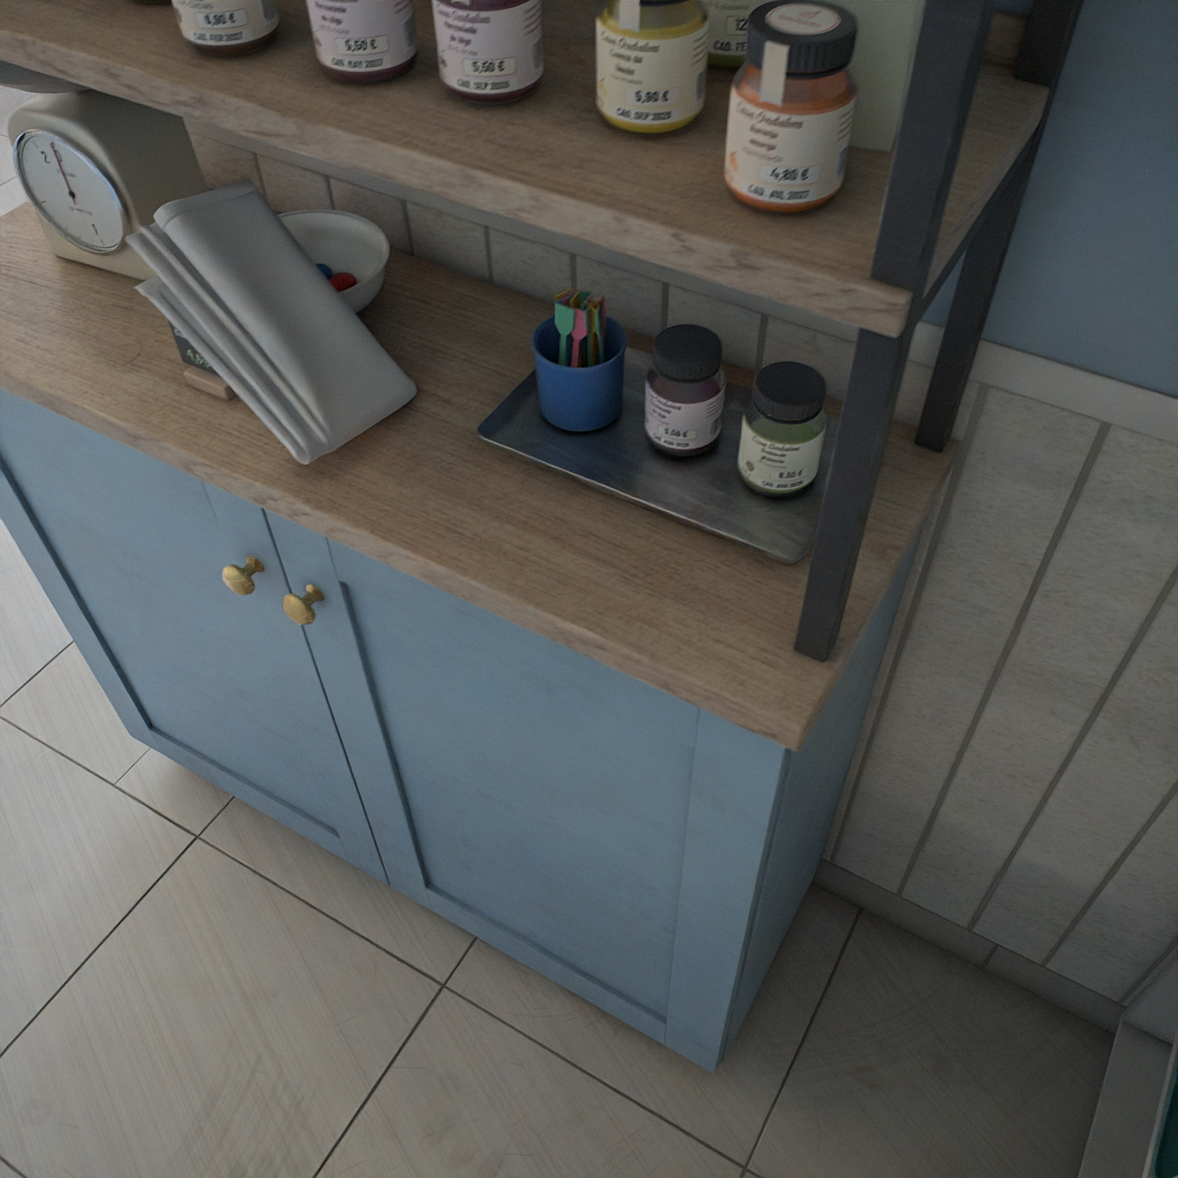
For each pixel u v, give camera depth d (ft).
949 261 2.039
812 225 1.947
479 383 3.275
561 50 2.424
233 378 2.949
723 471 3.008
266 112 2.266
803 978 4.943
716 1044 4.195
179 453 3.105
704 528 2.823
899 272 1.800
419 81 2.333
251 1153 4.497
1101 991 4.591
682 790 3.064
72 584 4.517
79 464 3.682
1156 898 4.008
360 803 4.437
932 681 3.845
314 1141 4.524
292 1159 4.480
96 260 3.654
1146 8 2.200
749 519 2.887
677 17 2.047
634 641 2.631
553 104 2.258
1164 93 2.284
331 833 4.915
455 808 4.019
